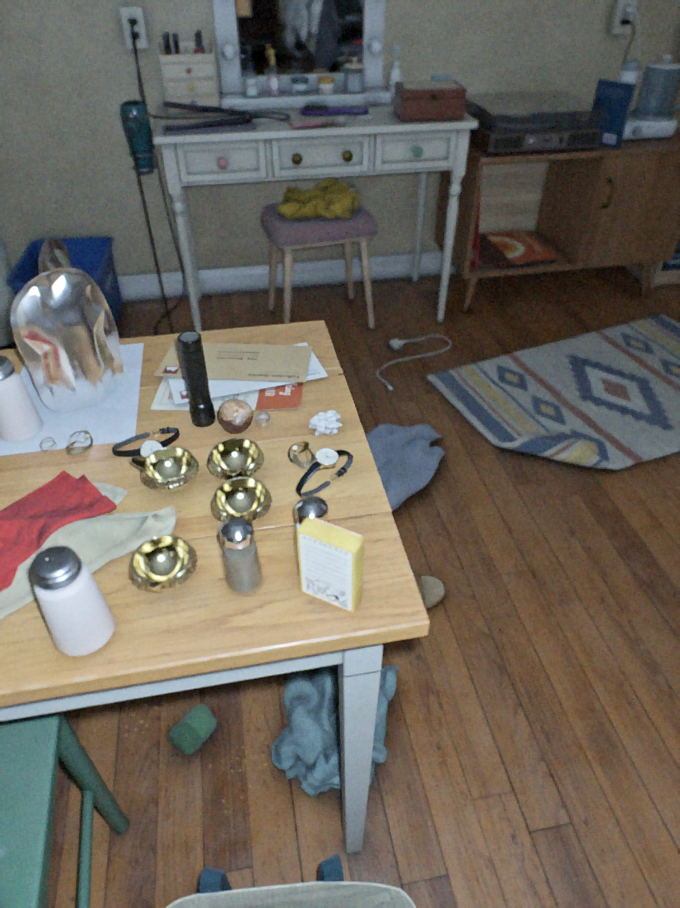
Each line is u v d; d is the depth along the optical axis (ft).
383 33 7.236
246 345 3.310
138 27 6.920
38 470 2.588
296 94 7.236
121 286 8.789
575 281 9.407
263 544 2.282
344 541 1.892
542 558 5.362
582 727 4.248
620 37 7.991
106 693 2.182
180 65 6.789
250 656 1.965
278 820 3.814
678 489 6.003
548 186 8.803
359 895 2.817
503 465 6.268
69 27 6.903
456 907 3.479
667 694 4.426
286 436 2.754
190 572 2.083
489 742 4.171
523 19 7.663
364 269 7.817
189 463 2.526
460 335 8.205
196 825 3.794
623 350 7.871
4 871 2.315
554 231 8.790
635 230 8.196
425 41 7.620
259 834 3.756
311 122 6.786
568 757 4.097
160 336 3.409
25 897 2.254
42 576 1.728
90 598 1.846
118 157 7.806
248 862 3.645
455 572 5.250
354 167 6.930
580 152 7.405
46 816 2.463
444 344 8.033
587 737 4.196
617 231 8.157
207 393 2.719
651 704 4.370
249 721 4.282
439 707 4.356
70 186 7.914
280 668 2.284
